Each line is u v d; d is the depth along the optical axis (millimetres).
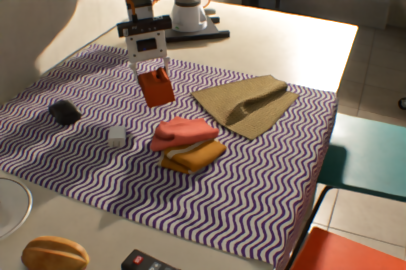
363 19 3563
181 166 914
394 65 3004
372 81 2798
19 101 1139
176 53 1375
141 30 985
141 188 873
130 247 752
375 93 2670
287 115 1093
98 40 1460
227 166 932
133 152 967
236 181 893
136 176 903
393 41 3360
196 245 758
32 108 1111
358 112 2487
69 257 677
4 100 1176
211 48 1408
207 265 723
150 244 758
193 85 1209
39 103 1130
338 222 1794
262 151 974
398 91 2700
